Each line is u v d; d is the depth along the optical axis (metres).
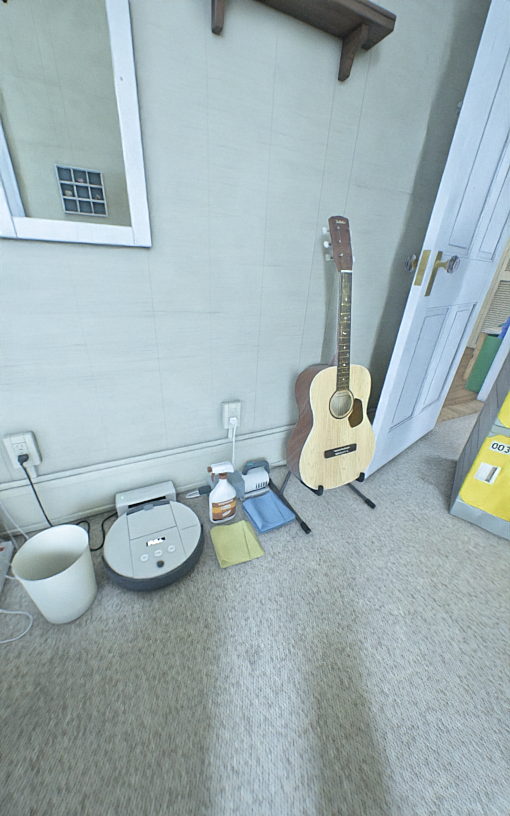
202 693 0.695
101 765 0.590
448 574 1.001
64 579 0.735
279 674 0.735
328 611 0.874
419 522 1.202
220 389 1.166
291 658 0.766
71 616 0.808
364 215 1.099
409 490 1.374
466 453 1.415
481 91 0.790
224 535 1.061
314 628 0.832
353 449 1.152
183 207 0.847
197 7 0.686
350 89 0.895
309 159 0.933
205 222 0.887
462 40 0.971
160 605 0.867
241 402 1.237
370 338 1.391
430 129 1.060
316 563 1.014
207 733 0.637
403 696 0.708
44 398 0.913
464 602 0.918
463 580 0.984
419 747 0.633
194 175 0.825
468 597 0.933
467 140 0.839
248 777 0.585
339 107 0.904
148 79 0.704
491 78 0.797
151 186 0.795
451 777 0.598
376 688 0.719
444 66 0.983
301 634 0.817
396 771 0.602
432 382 1.530
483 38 0.756
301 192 0.967
